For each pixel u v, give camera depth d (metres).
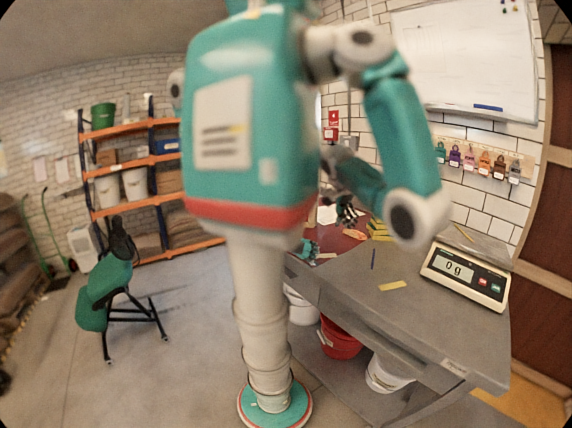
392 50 0.129
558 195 0.277
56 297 0.954
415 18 0.414
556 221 0.299
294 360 1.007
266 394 0.443
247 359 0.403
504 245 0.359
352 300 0.426
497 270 0.298
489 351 0.174
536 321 0.352
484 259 0.338
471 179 0.535
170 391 0.669
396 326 0.324
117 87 1.320
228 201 0.215
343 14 0.686
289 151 0.176
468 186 0.554
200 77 0.174
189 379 0.786
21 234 0.755
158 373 0.760
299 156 0.184
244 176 0.196
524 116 0.245
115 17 0.554
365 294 0.431
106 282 0.711
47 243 1.169
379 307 0.383
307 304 0.972
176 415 0.536
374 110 0.180
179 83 0.234
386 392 0.561
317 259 0.589
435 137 0.618
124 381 0.608
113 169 1.348
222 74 0.164
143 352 0.870
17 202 0.761
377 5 0.516
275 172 0.183
